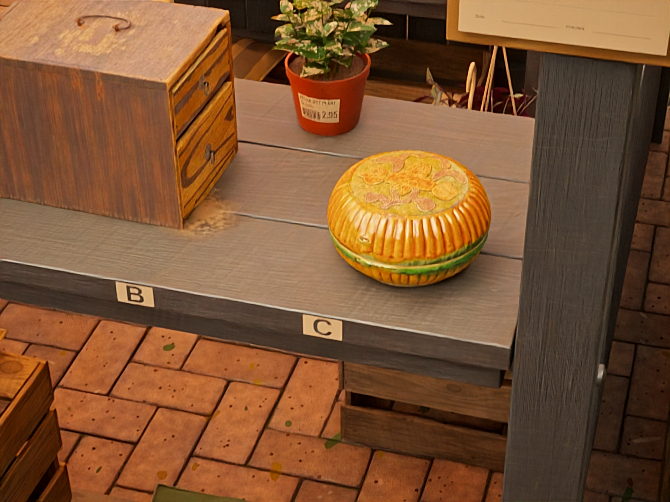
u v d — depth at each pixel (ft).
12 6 4.350
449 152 4.610
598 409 7.812
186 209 4.237
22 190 4.358
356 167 4.043
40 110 4.144
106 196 4.262
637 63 3.163
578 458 3.913
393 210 3.842
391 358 4.005
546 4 3.092
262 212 4.325
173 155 4.081
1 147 4.280
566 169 3.371
